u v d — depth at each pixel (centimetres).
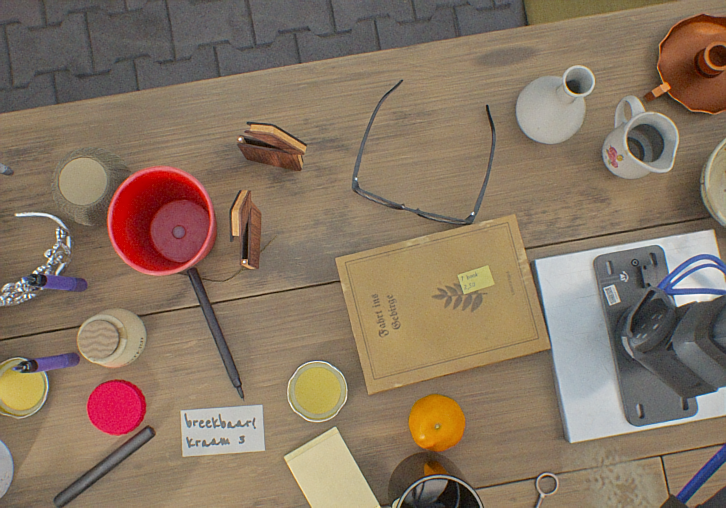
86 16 177.7
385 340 77.1
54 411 79.0
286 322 79.9
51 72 176.8
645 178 81.5
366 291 77.6
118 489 78.3
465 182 81.3
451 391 79.4
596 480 78.7
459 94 82.2
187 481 78.4
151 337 79.7
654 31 82.9
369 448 78.9
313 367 79.4
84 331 71.2
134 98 81.9
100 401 78.0
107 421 77.8
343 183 81.2
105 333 71.2
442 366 77.0
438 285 77.7
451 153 81.6
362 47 177.3
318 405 79.1
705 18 81.7
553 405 79.4
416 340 77.2
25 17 177.3
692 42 82.7
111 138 81.5
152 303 80.0
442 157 81.6
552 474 78.3
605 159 78.7
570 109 74.6
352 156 81.5
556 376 78.1
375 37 178.1
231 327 79.8
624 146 73.8
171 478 78.4
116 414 77.9
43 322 79.7
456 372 77.3
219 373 79.4
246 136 74.2
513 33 82.8
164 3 178.2
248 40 177.2
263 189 81.1
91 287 80.1
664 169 73.1
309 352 79.7
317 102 82.0
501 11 178.3
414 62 82.4
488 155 81.6
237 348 79.6
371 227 80.9
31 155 81.3
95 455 78.6
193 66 176.5
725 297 59.6
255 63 176.8
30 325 79.7
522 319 77.4
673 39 82.3
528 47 82.7
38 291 77.5
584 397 77.6
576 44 82.8
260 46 177.5
